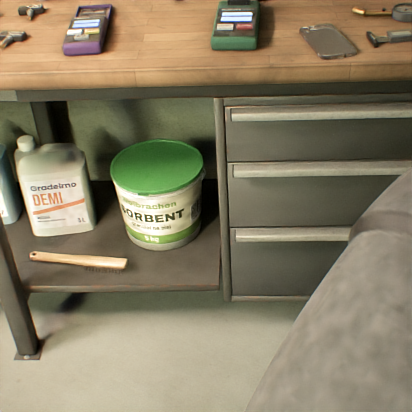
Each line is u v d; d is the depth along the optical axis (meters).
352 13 1.474
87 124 2.178
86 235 1.967
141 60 1.332
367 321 0.532
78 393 1.793
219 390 1.779
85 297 2.081
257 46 1.359
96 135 2.202
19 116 2.168
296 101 1.383
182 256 1.874
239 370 1.829
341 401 0.512
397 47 1.325
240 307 2.016
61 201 1.898
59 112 2.154
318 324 0.557
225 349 1.890
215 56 1.331
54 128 2.111
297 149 1.453
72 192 1.885
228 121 1.416
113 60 1.338
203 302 2.040
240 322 1.968
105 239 1.948
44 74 1.314
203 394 1.771
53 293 2.101
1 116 2.170
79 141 2.218
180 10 1.535
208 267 1.833
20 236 1.977
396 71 1.285
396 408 0.493
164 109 2.134
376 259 0.565
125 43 1.402
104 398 1.776
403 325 0.520
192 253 1.882
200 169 1.812
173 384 1.802
